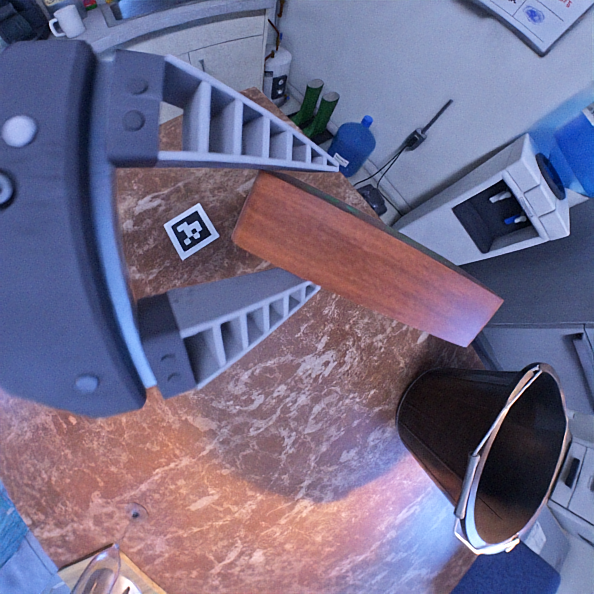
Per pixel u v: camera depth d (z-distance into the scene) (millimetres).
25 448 160
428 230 888
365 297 86
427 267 80
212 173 502
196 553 159
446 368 367
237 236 89
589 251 325
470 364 428
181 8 510
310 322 418
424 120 942
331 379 379
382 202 1131
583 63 271
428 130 956
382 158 1341
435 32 622
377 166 1421
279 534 210
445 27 577
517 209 560
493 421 155
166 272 401
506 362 469
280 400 348
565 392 279
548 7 260
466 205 712
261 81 1080
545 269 451
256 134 64
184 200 464
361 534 220
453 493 138
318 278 87
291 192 81
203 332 74
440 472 176
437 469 184
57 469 167
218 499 233
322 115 1330
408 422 303
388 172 1367
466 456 155
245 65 917
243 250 449
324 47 1132
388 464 308
